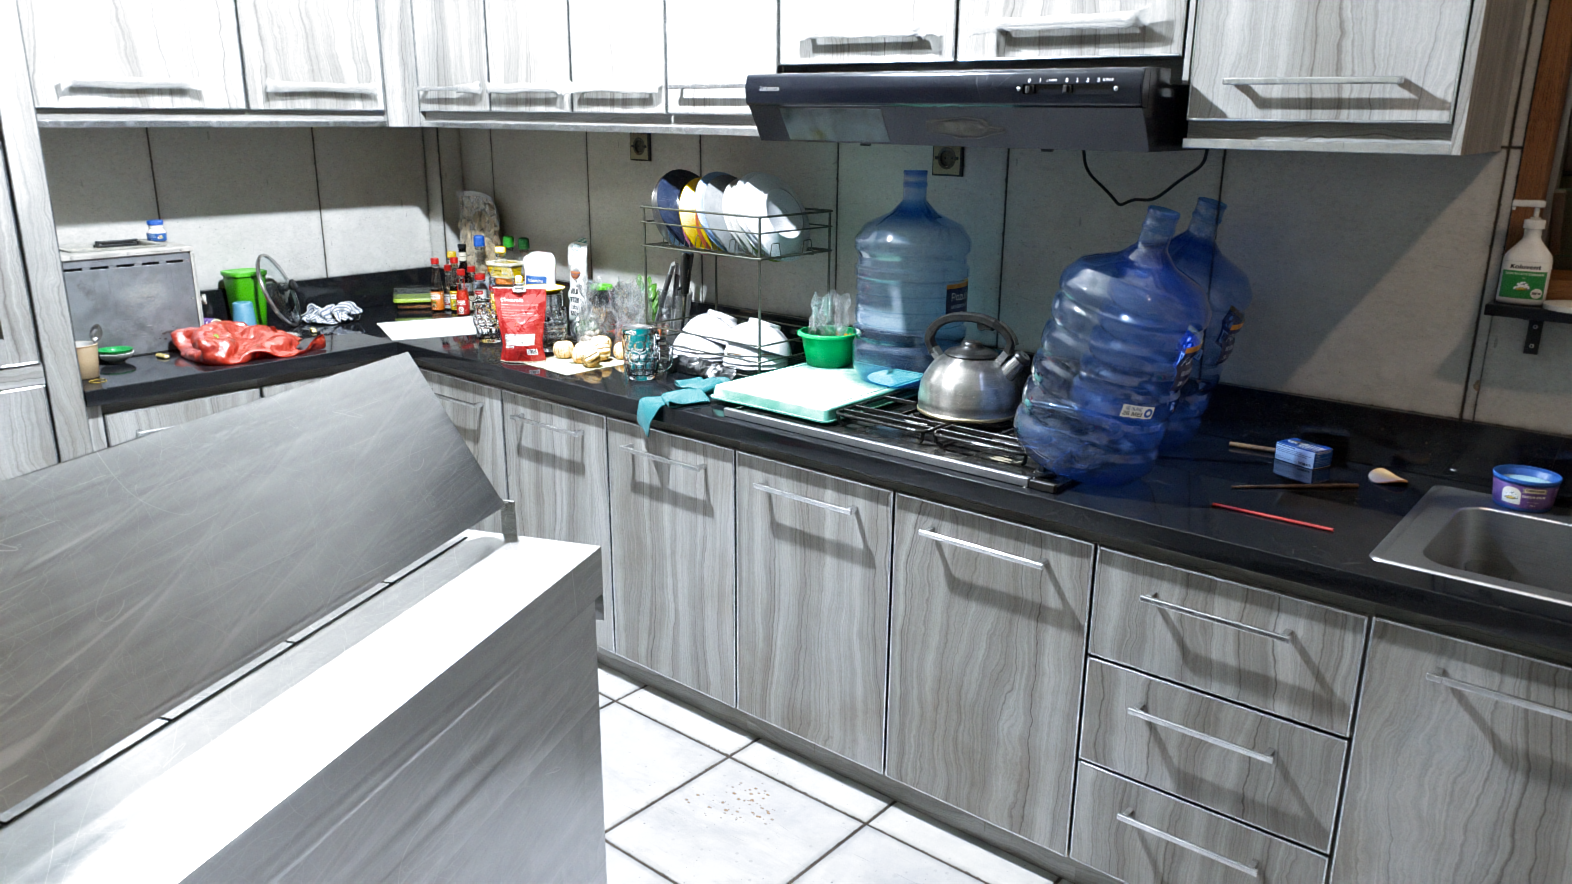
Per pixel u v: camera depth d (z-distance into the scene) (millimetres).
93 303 2980
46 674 902
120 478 1036
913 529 2248
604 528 2890
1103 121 1988
